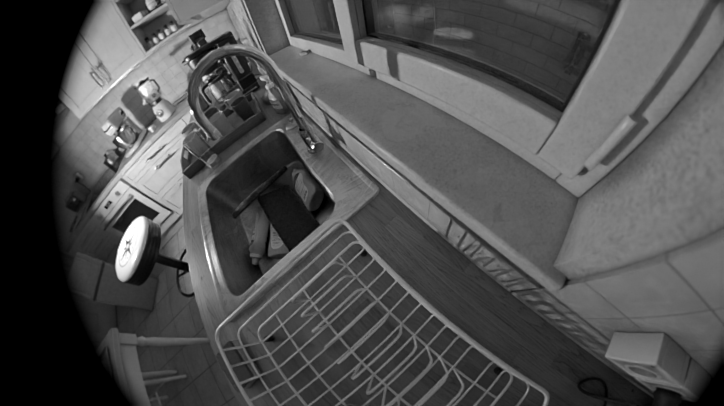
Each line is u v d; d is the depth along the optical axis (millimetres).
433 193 268
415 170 280
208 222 397
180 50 866
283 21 603
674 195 67
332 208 617
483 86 236
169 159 945
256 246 466
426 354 264
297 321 289
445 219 326
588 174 208
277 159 674
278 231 474
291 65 550
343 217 415
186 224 390
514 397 200
